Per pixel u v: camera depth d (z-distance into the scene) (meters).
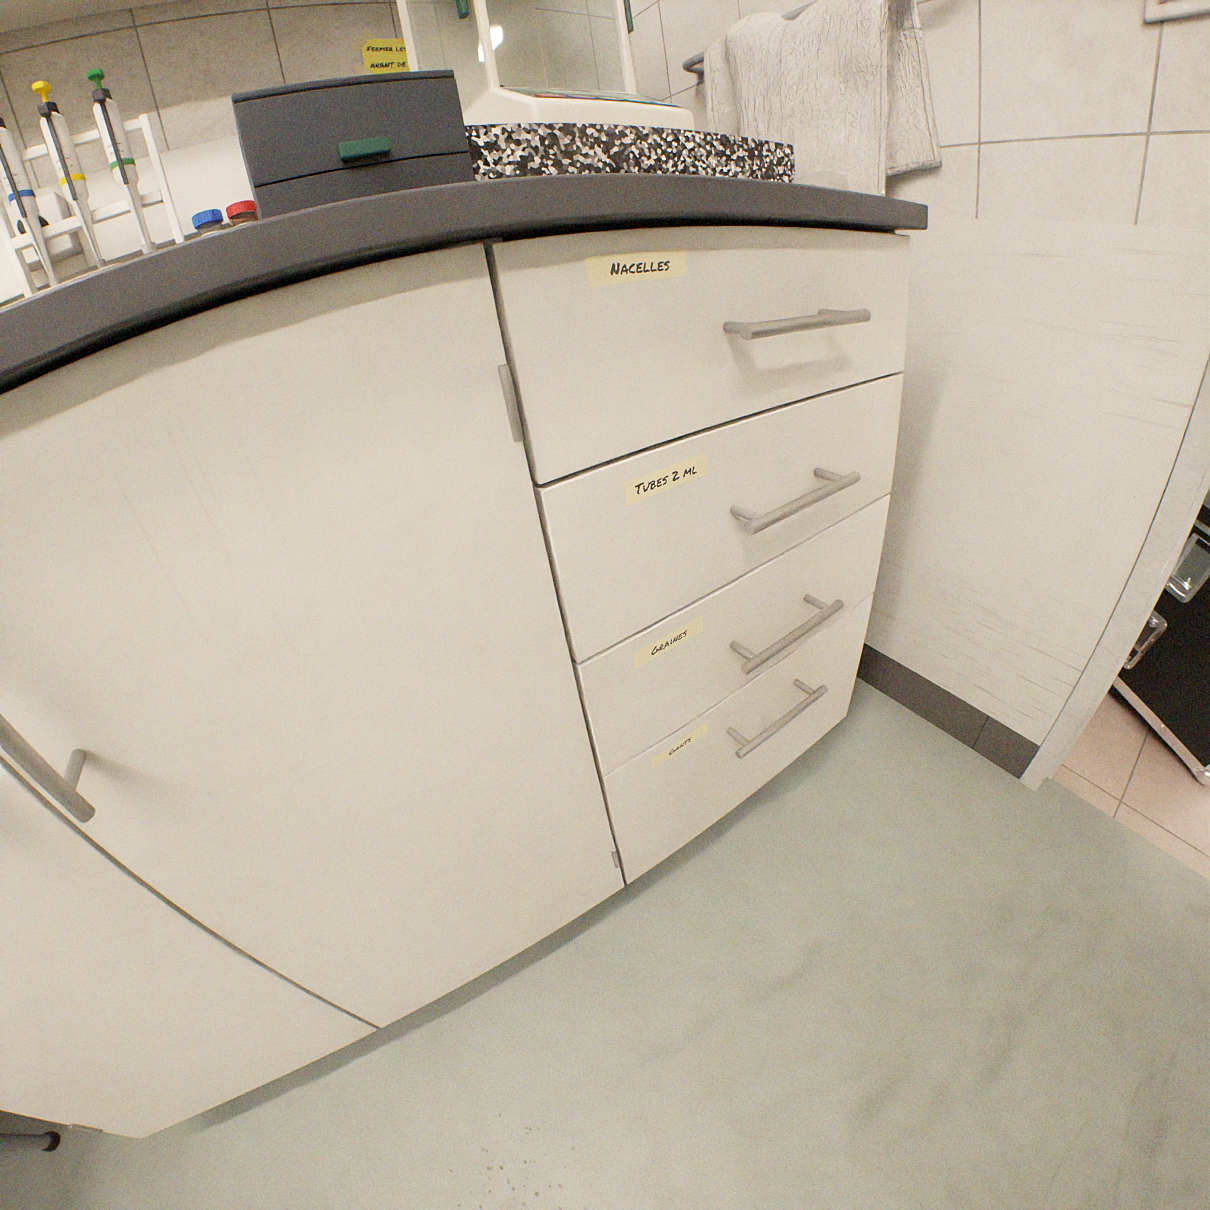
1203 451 0.392
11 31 0.316
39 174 0.421
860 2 0.400
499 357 0.295
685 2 0.629
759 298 0.379
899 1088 0.462
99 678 0.233
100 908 0.275
